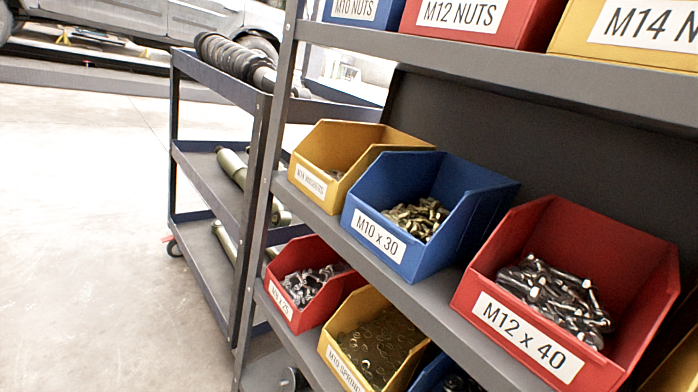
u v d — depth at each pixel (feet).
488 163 2.013
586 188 1.644
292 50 1.775
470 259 1.586
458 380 1.869
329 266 2.594
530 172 1.835
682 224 1.396
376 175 1.584
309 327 2.040
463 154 2.134
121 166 6.473
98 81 10.915
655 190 1.451
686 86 0.631
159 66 16.218
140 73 15.822
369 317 2.203
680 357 0.880
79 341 3.027
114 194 5.474
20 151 6.044
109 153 6.888
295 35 1.623
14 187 4.976
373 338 2.094
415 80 2.368
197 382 2.943
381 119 2.537
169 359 3.077
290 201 1.802
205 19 12.498
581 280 1.334
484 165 2.034
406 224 1.628
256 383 2.682
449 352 1.097
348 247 1.454
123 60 15.193
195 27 12.413
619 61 0.741
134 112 9.981
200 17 12.356
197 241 4.159
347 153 2.204
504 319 1.045
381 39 1.203
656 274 1.224
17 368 2.693
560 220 1.561
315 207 1.702
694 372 0.764
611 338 1.243
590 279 1.320
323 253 2.572
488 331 1.092
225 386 2.971
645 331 0.881
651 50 0.699
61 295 3.432
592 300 1.375
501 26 0.950
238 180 3.396
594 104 0.742
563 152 1.705
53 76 10.130
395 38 1.153
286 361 2.937
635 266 1.369
